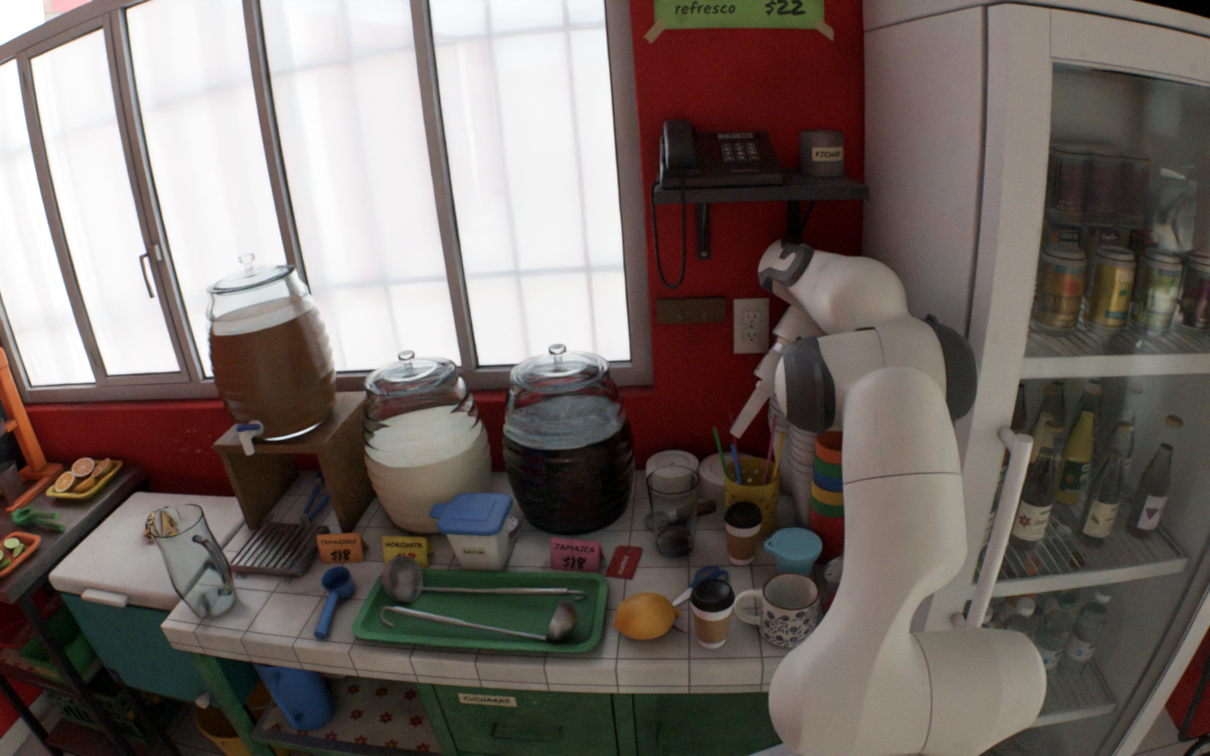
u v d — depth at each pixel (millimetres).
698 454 1459
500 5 1168
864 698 490
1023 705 474
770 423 1315
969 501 766
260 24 1202
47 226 1439
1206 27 494
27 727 1611
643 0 1078
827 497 1070
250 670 1383
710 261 1274
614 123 1249
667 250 1273
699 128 1168
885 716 484
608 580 1160
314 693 1245
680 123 1088
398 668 1022
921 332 662
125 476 1592
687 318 1311
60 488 1487
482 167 1310
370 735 1258
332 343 1511
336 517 1385
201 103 1283
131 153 1319
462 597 1135
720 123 1161
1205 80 517
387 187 1342
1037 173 594
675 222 1248
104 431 1609
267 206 1378
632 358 1436
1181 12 494
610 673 976
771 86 1123
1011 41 542
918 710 481
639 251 1334
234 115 1292
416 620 1085
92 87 1256
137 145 1310
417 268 1415
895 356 646
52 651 1238
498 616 1087
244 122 1298
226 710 1204
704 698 1024
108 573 1238
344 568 1161
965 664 493
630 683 983
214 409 1533
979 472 748
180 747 1669
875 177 1055
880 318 695
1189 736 981
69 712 1622
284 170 1337
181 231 1419
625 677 978
